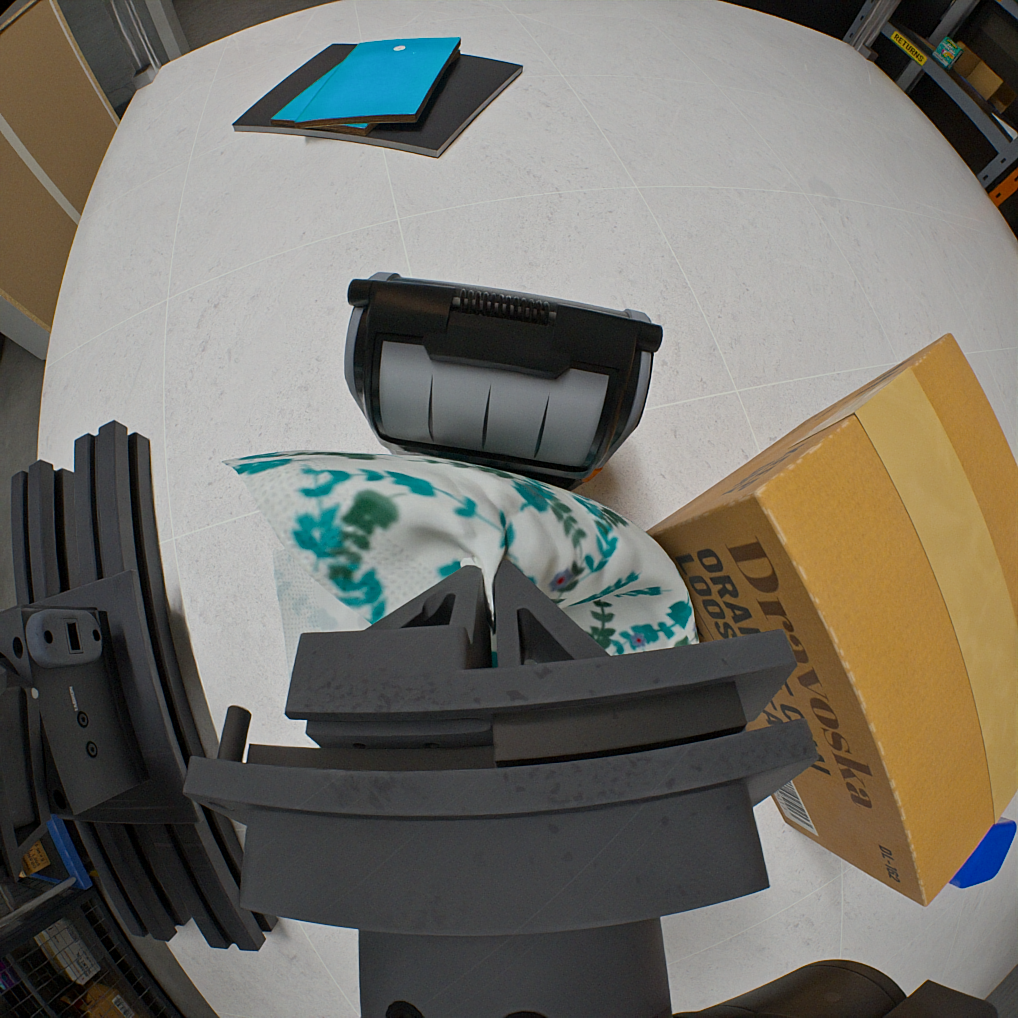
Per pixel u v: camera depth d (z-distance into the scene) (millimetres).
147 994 705
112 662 190
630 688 73
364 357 149
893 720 127
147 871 195
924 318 334
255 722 239
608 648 257
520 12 373
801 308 315
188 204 292
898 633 132
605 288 300
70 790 125
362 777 64
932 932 234
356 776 64
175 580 248
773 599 155
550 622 113
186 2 1585
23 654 129
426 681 76
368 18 358
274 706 242
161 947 781
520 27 364
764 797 78
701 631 233
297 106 299
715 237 319
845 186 356
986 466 149
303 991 203
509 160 316
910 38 443
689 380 294
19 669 127
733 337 303
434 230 299
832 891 243
